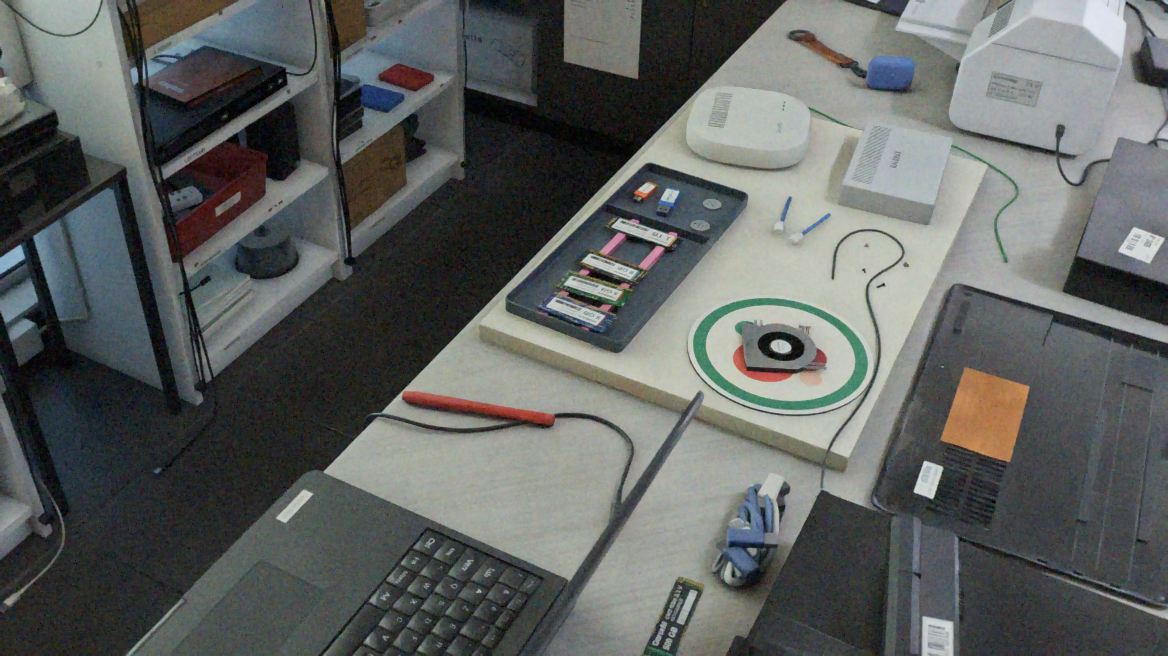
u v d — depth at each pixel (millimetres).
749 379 1031
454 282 2667
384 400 2350
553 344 1063
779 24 1673
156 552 2022
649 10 2788
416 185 2834
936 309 1155
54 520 2068
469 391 1036
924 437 1006
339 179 2469
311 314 2557
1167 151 1334
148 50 1899
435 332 2524
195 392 2295
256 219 2304
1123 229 1199
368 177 2667
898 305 1128
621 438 996
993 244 1250
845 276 1162
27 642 1864
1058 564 898
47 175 1813
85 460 2187
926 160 1295
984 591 801
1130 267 1145
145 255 2109
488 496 939
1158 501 955
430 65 2842
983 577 811
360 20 2429
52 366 2391
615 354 1055
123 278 2186
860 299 1133
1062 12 1326
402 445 980
